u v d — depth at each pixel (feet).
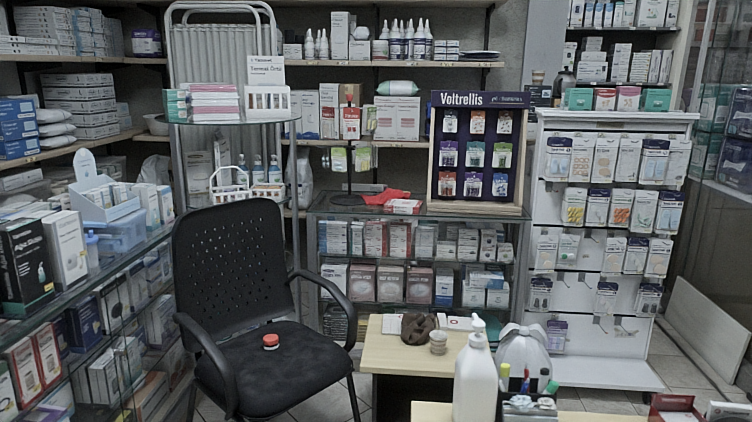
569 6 10.171
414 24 9.666
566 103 7.344
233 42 8.600
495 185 7.921
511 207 7.592
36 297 4.464
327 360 6.096
